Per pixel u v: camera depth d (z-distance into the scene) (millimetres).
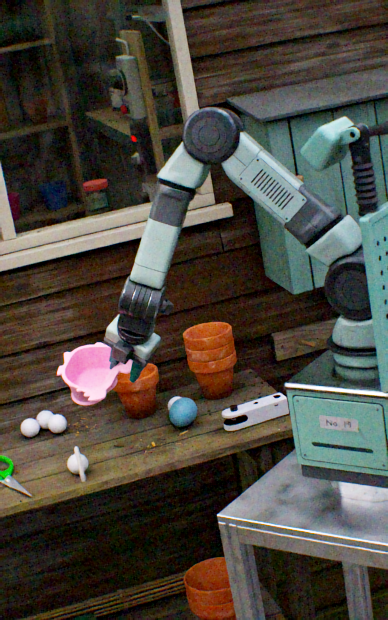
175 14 2563
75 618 2607
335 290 2011
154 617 2756
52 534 2817
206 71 2629
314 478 2180
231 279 2772
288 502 2108
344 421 1977
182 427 2524
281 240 2599
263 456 2435
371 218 1822
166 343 2767
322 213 2002
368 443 1964
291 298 2832
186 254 2721
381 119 2565
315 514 2047
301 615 2579
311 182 2557
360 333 2006
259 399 2495
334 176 2568
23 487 2364
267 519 2061
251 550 2139
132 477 2352
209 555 2947
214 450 2389
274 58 2665
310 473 2072
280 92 2628
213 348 2578
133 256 2688
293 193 2007
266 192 2016
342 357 2043
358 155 1816
